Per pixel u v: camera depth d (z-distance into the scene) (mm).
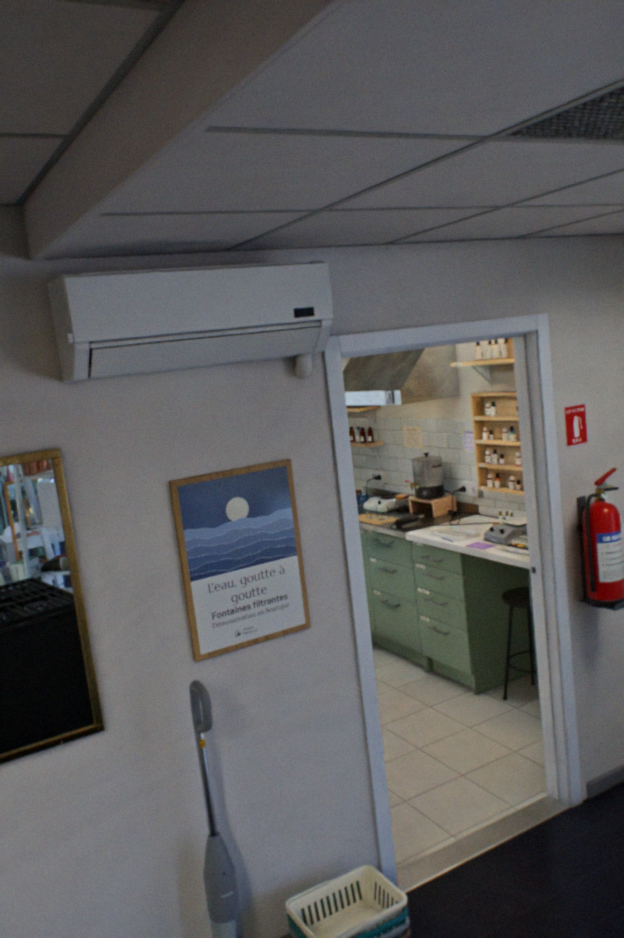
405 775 3798
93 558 2331
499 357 4527
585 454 3297
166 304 2179
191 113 1117
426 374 4934
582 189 2093
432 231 2570
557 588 3255
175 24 1113
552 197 2166
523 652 4536
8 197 2062
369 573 5308
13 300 2175
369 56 956
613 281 3307
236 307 2279
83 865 2381
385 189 1785
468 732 4138
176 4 1078
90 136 1534
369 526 5150
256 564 2577
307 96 1077
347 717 2808
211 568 2502
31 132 1558
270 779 2674
